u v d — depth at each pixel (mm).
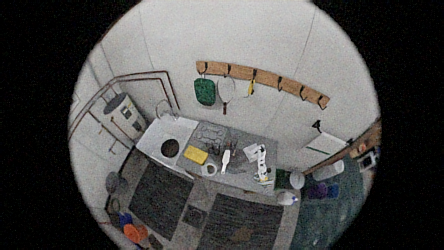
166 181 1501
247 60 524
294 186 1225
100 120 887
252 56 493
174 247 833
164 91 916
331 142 603
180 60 627
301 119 713
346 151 686
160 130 1311
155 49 559
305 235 880
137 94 1149
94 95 656
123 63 699
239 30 384
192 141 1010
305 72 435
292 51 378
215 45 492
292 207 1273
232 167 875
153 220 1054
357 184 1161
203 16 339
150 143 1162
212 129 1103
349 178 1360
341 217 820
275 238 968
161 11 286
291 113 712
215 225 1153
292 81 504
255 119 906
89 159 688
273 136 1006
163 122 1215
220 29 400
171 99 1035
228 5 266
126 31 362
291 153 1138
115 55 588
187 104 1028
